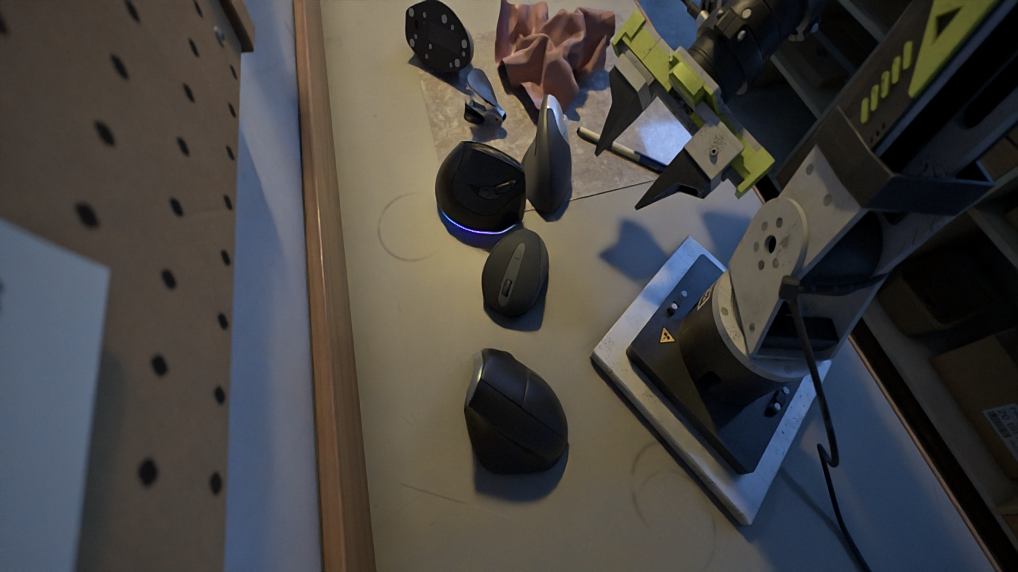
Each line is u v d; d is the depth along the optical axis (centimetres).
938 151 20.8
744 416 33.5
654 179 48.1
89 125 10.4
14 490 6.9
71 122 9.8
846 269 23.9
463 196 40.0
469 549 30.4
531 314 39.2
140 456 9.9
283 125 33.4
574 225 44.3
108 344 9.6
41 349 7.8
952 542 33.4
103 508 8.6
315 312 29.9
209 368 13.3
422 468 32.5
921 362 131.6
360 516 28.1
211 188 15.8
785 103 183.6
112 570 8.5
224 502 12.7
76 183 9.6
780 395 33.8
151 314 11.2
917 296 139.0
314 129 37.9
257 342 21.3
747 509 31.9
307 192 34.5
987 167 101.4
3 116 8.2
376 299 38.5
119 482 9.1
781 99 184.6
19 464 7.1
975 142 19.2
